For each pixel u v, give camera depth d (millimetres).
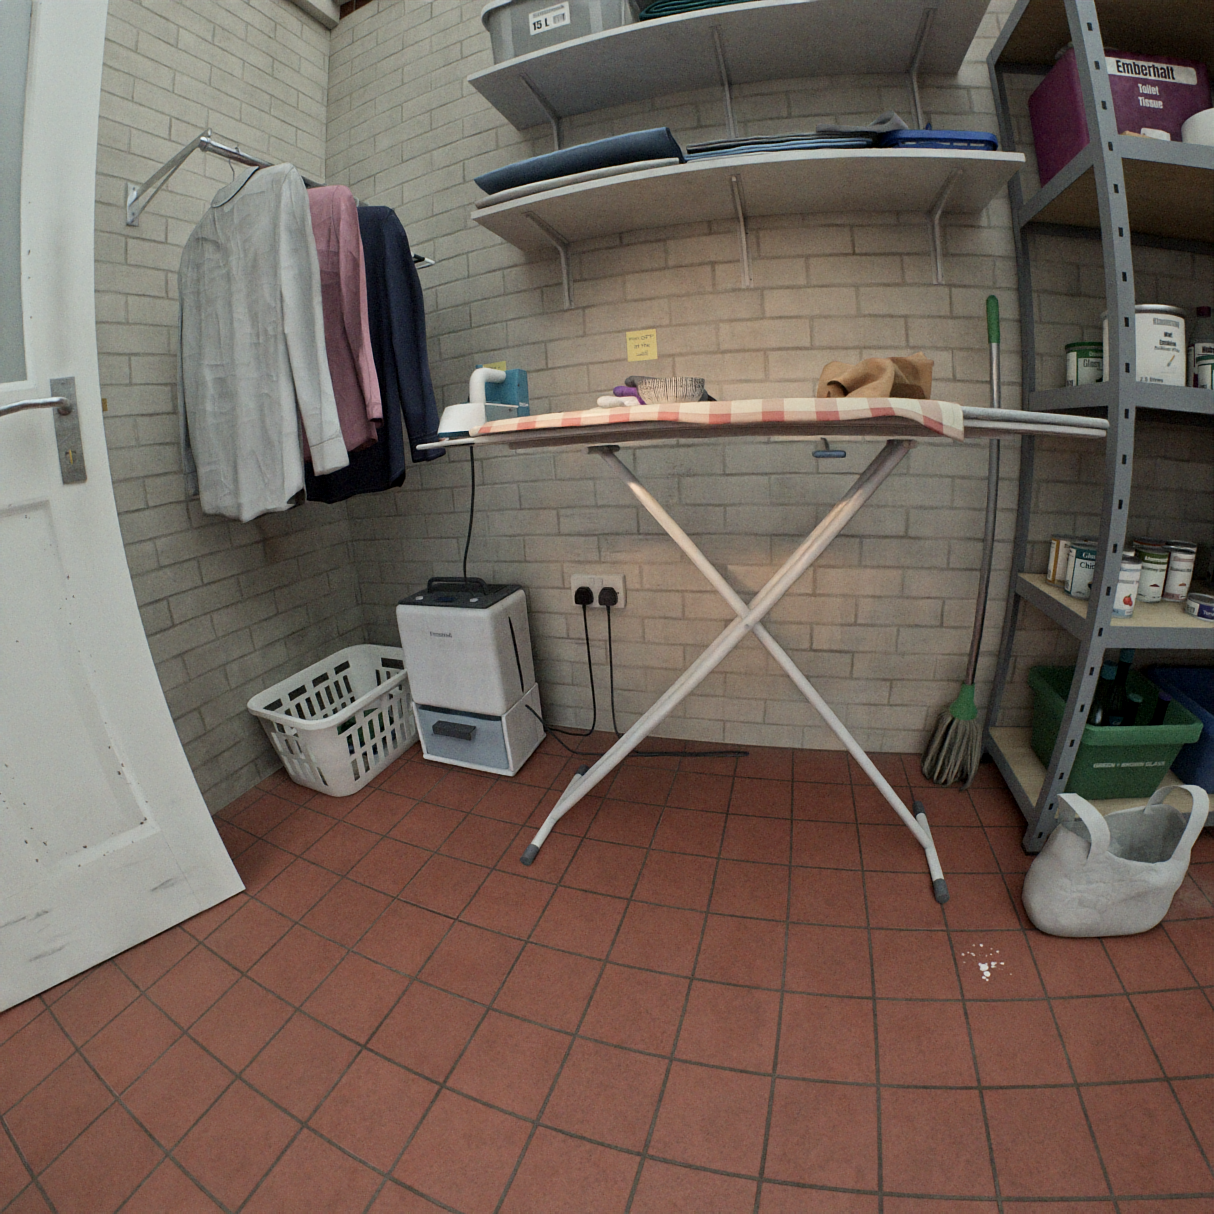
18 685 571
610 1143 483
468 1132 495
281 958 755
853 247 1003
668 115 1025
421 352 1076
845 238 1002
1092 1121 358
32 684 590
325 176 1345
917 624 1195
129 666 724
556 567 1468
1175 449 851
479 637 1237
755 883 936
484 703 1290
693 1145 472
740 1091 539
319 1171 413
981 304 943
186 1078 493
